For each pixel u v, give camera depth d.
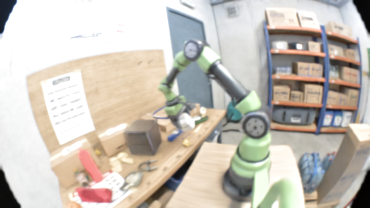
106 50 0.745
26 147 0.220
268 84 2.176
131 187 0.387
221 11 2.196
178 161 0.532
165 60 1.265
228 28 2.274
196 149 0.675
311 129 1.352
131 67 0.935
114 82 0.824
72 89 0.560
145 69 1.054
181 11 1.411
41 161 0.313
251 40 2.091
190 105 0.439
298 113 1.527
